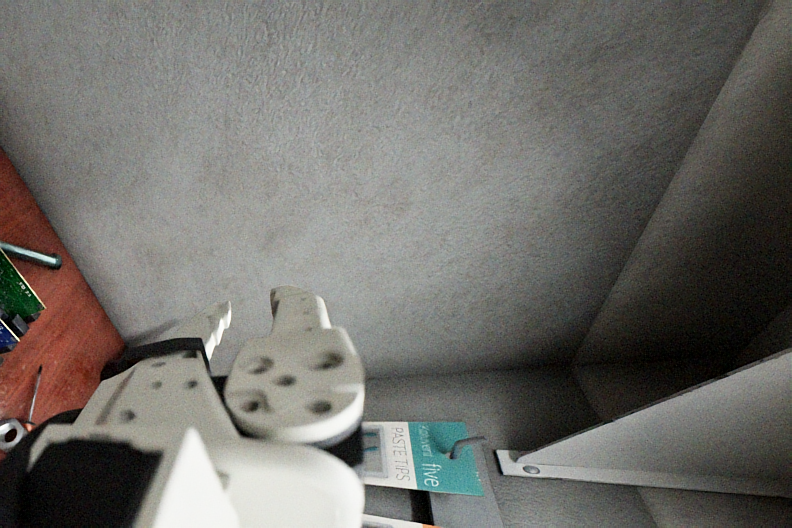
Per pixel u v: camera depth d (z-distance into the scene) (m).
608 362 0.248
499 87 0.173
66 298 0.380
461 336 0.278
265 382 0.052
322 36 0.185
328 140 0.217
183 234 0.312
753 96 0.147
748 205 0.169
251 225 0.280
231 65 0.209
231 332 0.381
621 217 0.190
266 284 0.316
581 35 0.153
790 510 0.170
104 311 0.438
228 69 0.211
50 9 0.225
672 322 0.216
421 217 0.228
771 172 0.159
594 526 0.202
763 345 0.195
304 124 0.216
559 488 0.221
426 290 0.262
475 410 0.278
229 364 0.424
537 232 0.210
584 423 0.235
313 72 0.197
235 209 0.275
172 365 0.072
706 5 0.136
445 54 0.172
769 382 0.147
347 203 0.240
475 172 0.201
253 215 0.273
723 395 0.158
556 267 0.219
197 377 0.062
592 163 0.180
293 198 0.251
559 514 0.214
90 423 0.083
